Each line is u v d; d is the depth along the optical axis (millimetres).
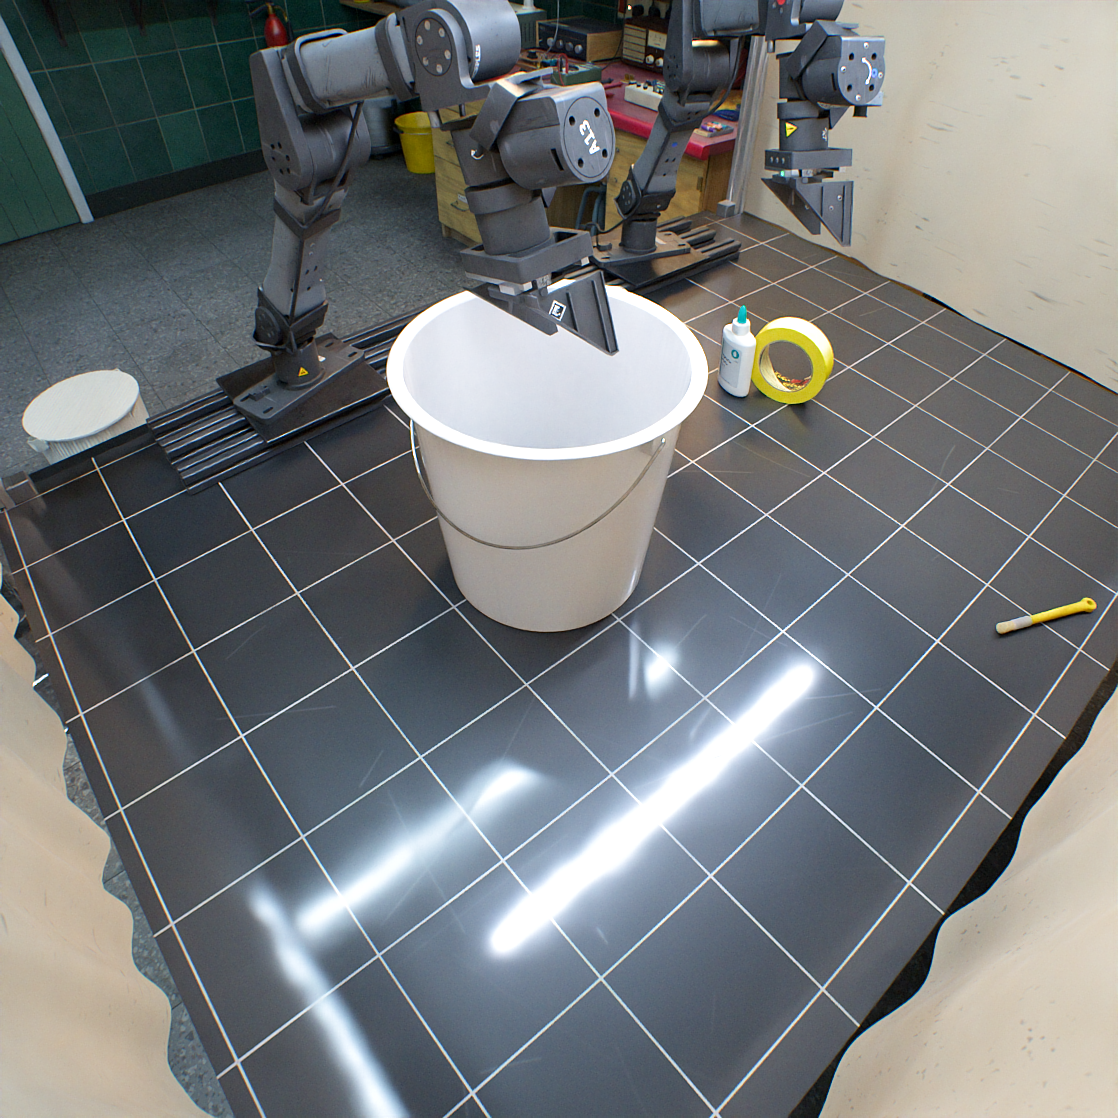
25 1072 311
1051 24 943
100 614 745
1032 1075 264
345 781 632
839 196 768
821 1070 484
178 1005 1171
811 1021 507
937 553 840
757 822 616
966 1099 298
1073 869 398
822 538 851
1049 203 1044
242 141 3659
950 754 661
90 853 548
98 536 822
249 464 905
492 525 627
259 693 689
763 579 806
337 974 522
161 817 599
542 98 451
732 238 1410
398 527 845
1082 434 1016
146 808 603
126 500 864
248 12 3309
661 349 693
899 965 533
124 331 2660
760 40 1240
